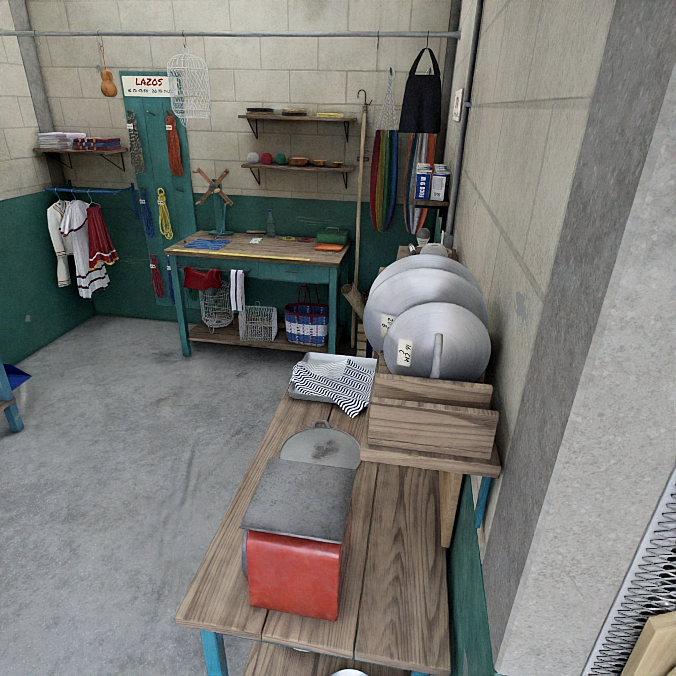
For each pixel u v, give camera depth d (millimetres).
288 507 885
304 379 1719
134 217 3866
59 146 3449
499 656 581
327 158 3405
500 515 639
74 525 2196
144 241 3947
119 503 2322
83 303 4172
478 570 749
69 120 3604
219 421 2936
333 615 910
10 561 2018
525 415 563
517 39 855
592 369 392
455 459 644
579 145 463
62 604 1852
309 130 3342
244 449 2704
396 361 738
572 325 434
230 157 3520
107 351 3721
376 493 1232
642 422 405
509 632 555
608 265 368
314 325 3445
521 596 524
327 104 3248
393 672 1342
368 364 1835
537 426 511
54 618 1801
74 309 4066
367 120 3250
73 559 2034
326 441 1410
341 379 1735
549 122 582
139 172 3606
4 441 2721
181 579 1960
